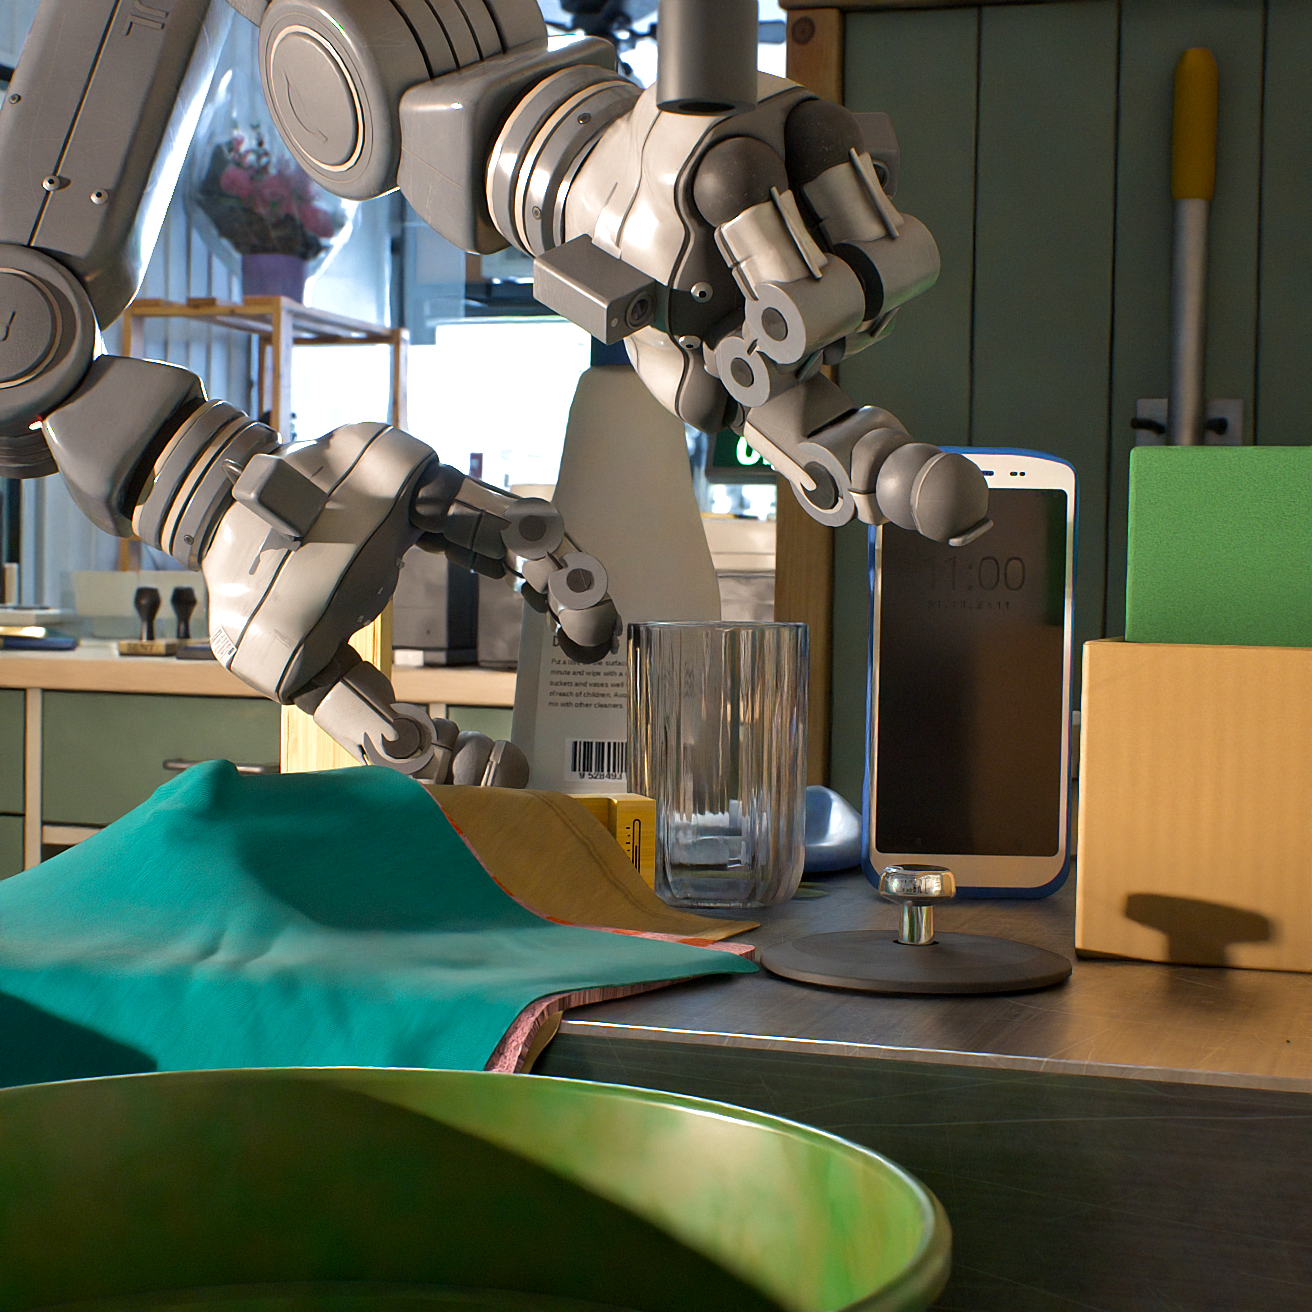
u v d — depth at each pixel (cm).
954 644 91.6
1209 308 164.0
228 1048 66.8
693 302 68.3
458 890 80.1
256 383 657.0
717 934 80.8
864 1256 51.9
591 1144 58.8
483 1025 65.3
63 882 78.4
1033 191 167.5
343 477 88.3
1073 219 166.7
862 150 67.3
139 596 255.0
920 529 68.0
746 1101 63.6
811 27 170.5
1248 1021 67.3
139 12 91.8
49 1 91.7
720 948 75.8
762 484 258.2
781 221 65.5
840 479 69.1
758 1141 55.7
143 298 579.2
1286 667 75.6
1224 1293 59.8
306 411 975.9
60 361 87.6
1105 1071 60.9
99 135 90.4
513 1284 59.6
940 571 91.5
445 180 73.6
